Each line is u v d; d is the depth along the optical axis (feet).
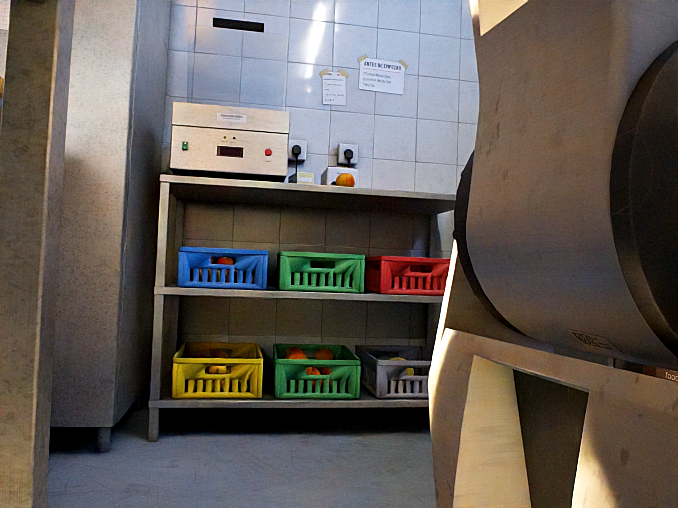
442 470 0.944
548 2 0.761
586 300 0.714
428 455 5.841
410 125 8.190
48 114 1.437
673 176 0.579
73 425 5.175
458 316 1.047
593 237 0.658
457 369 0.955
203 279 6.104
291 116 7.878
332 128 7.979
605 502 0.597
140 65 5.748
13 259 1.413
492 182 0.875
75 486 4.624
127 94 5.342
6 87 1.420
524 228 0.787
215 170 6.048
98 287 5.249
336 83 7.994
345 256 6.376
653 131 0.595
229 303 7.662
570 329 0.806
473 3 0.945
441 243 8.226
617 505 0.581
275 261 7.784
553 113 0.746
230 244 7.679
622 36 0.644
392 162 8.125
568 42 0.730
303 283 6.311
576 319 0.766
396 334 8.067
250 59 7.795
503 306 0.933
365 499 4.639
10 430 1.400
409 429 6.800
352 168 6.968
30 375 1.412
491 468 0.920
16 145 1.421
